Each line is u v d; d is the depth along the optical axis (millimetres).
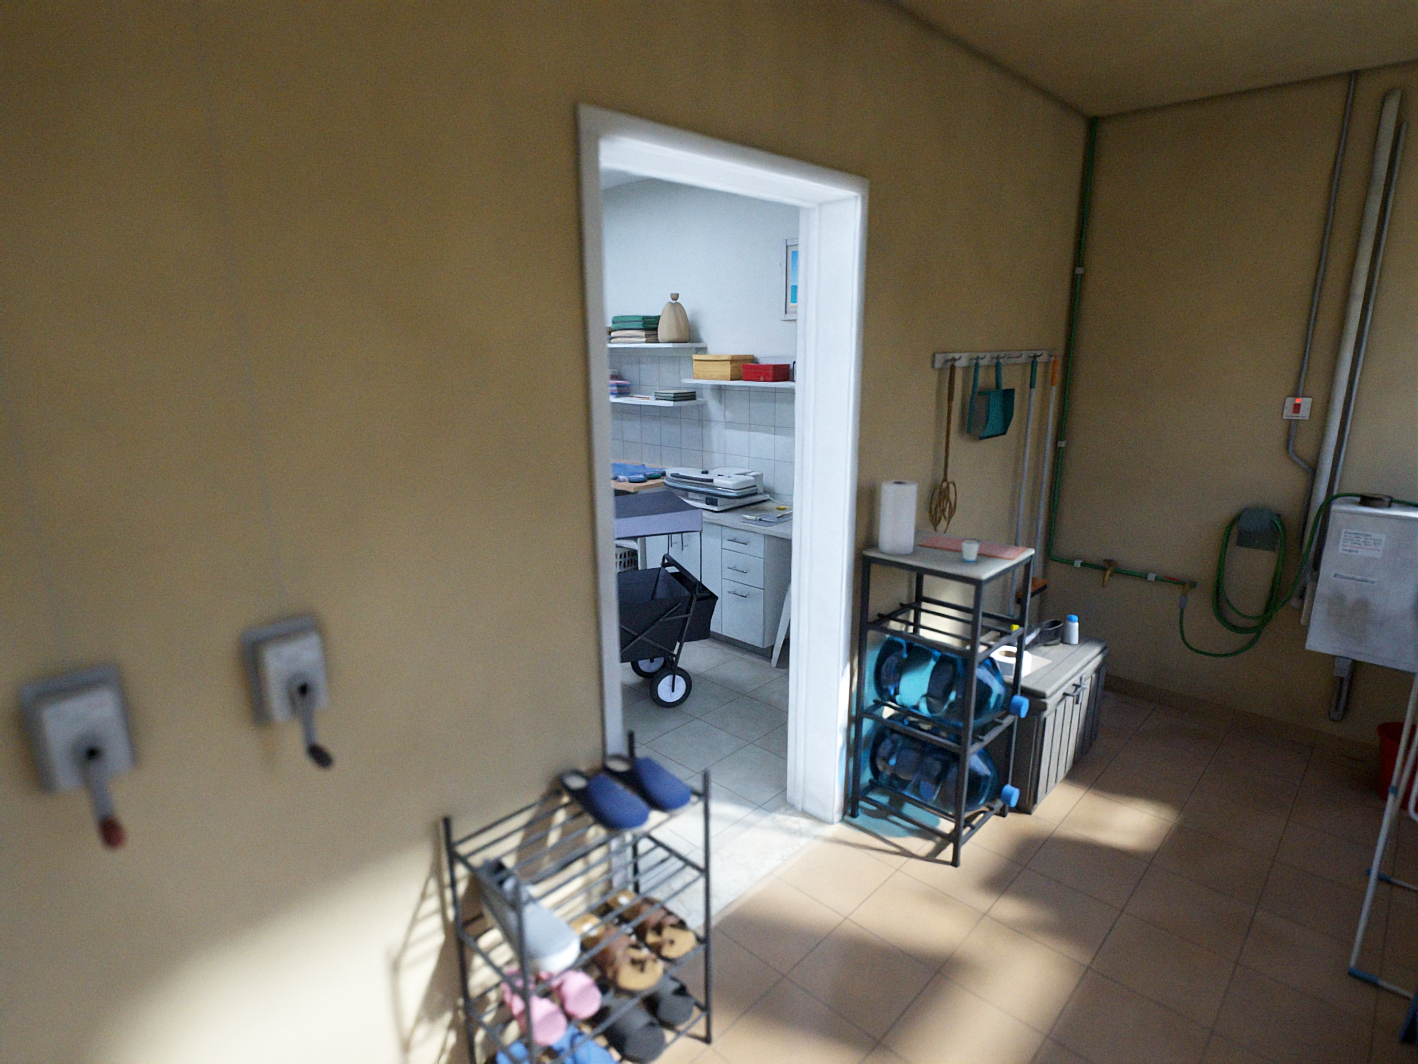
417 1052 1617
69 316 1016
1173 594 3501
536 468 1592
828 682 2632
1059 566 3842
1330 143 2840
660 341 4682
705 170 1862
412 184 1313
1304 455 3071
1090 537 3712
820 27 1998
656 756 3207
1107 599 3709
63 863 1110
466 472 1478
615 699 1850
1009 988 2040
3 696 1031
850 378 2357
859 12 2103
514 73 1412
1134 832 2682
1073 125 3264
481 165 1396
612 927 1767
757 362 4507
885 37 2207
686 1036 1907
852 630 2625
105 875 1152
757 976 2088
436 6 1291
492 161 1410
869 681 2771
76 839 1117
